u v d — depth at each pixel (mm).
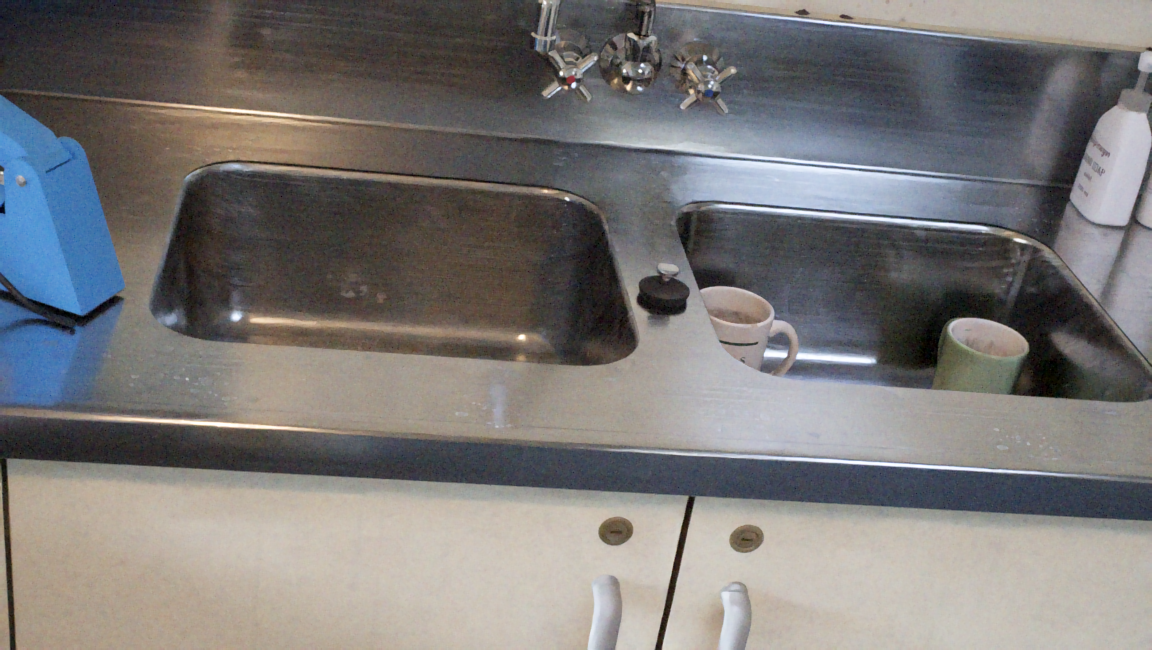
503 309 1540
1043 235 1550
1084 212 1605
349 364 1143
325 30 1510
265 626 1159
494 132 1581
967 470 1126
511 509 1127
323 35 1512
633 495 1132
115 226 1288
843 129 1620
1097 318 1417
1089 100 1632
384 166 1475
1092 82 1621
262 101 1540
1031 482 1137
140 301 1183
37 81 1507
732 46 1561
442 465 1077
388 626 1171
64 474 1074
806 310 1577
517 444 1075
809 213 1528
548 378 1165
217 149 1456
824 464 1110
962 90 1611
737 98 1590
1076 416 1227
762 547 1169
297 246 1485
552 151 1567
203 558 1122
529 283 1529
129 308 1171
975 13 1582
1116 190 1574
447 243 1500
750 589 1188
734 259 1542
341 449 1062
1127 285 1469
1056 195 1654
